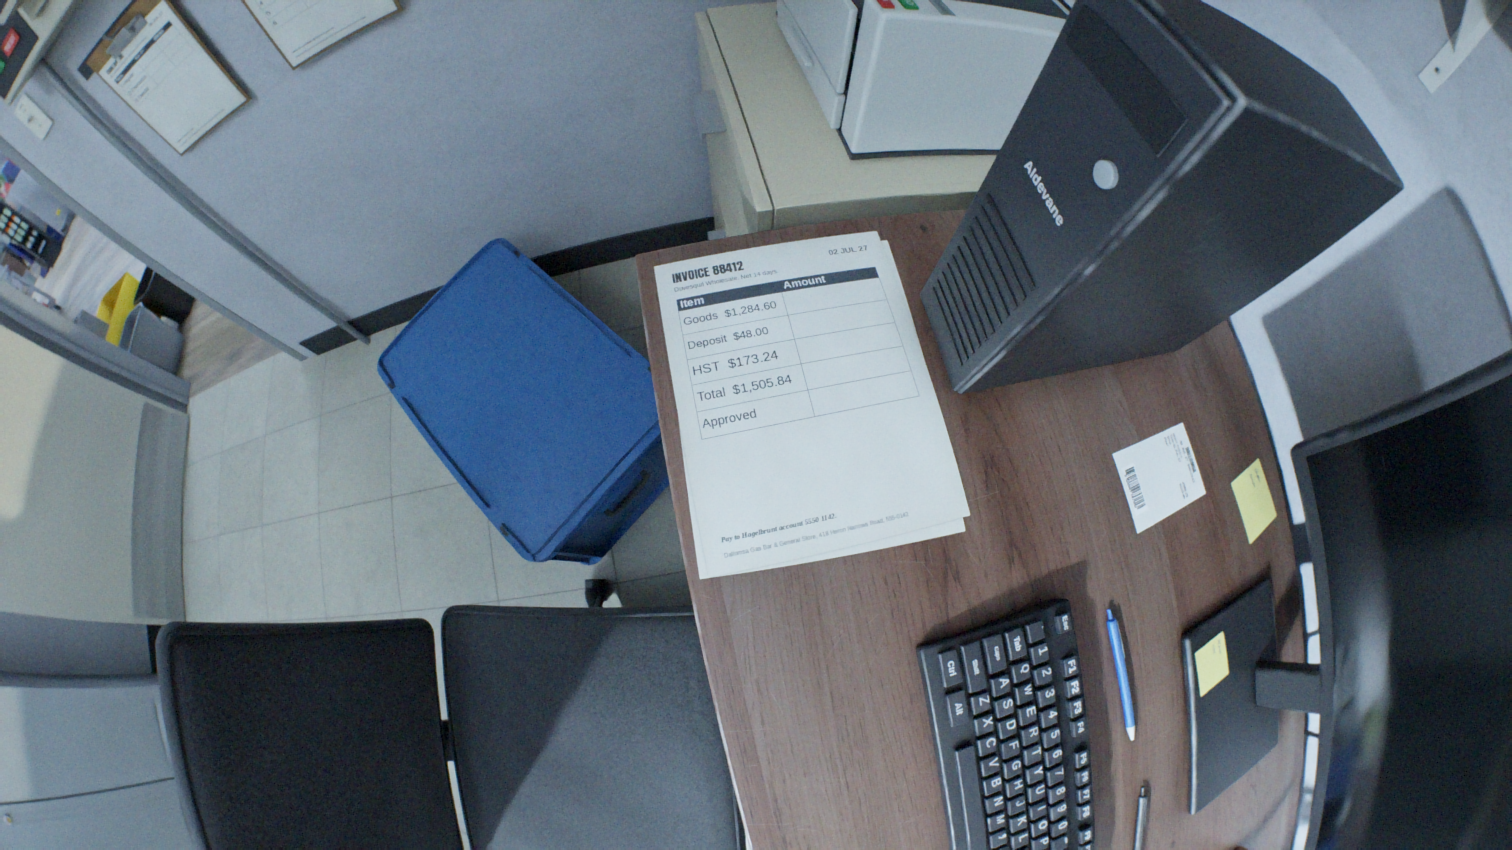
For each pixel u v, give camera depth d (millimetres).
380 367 872
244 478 1143
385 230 917
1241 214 164
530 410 858
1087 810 293
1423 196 133
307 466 1155
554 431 848
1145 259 208
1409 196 152
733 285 441
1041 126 206
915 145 501
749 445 404
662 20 655
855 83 431
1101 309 270
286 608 1044
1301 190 137
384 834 383
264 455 1163
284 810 265
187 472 1146
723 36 592
